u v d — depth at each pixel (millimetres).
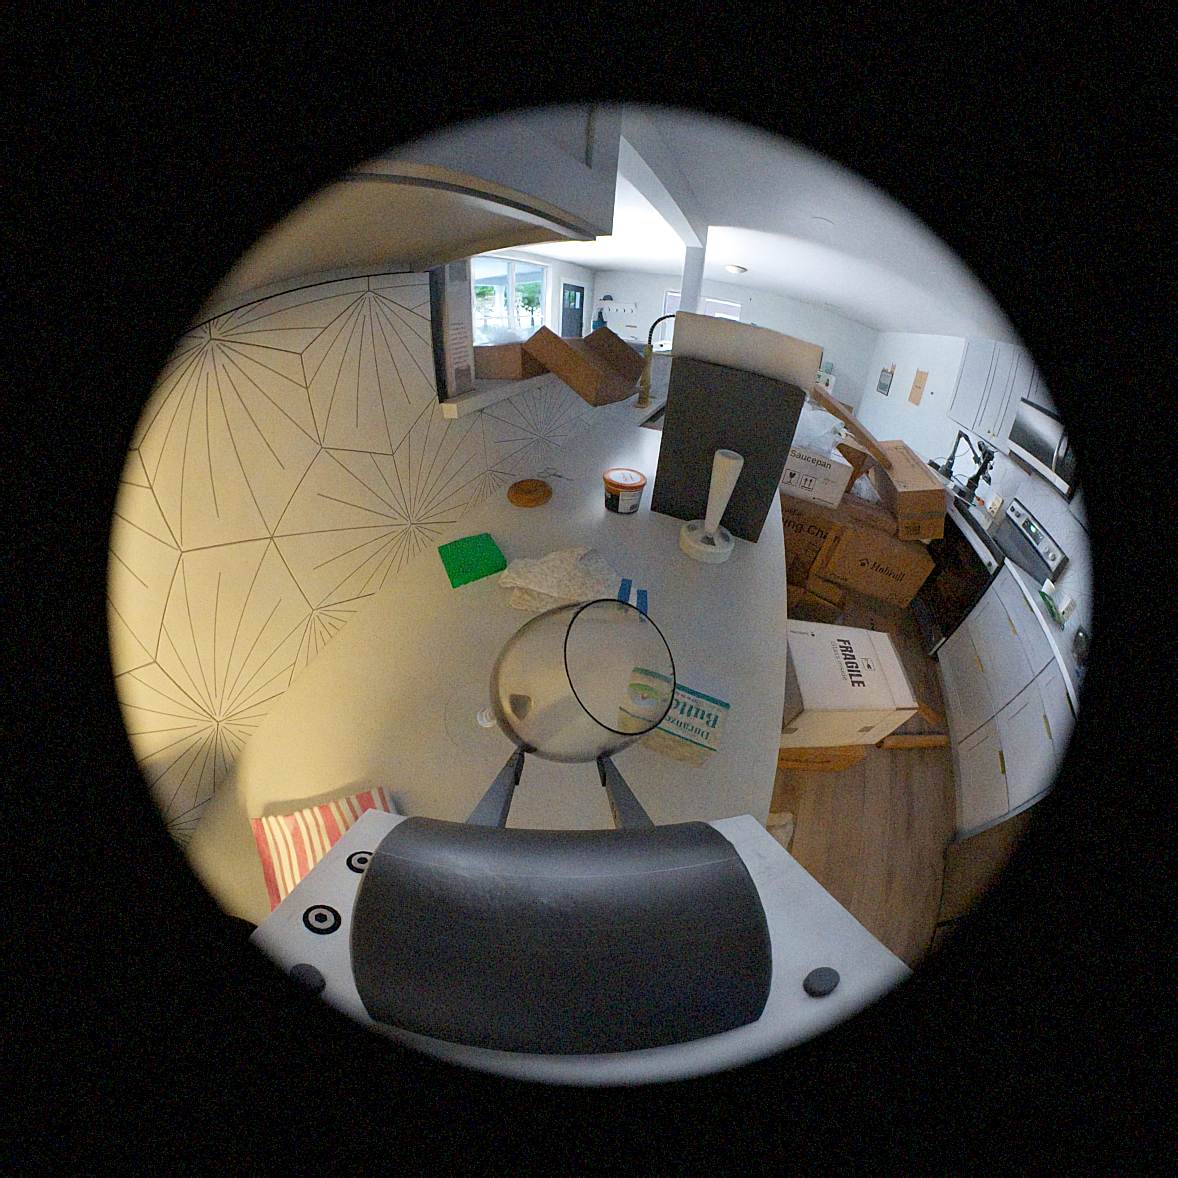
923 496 1478
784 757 1108
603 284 5071
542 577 540
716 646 496
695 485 674
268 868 175
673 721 344
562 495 786
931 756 1120
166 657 165
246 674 297
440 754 354
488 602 534
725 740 389
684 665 470
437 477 590
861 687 913
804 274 2342
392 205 110
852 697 886
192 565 198
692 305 2247
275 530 312
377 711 380
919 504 1524
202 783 196
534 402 795
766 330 457
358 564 475
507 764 166
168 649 169
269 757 292
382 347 355
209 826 175
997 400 1021
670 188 877
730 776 355
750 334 475
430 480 575
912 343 2541
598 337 799
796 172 534
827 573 1938
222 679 256
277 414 255
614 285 5027
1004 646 881
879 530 1805
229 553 250
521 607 524
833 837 943
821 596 1760
